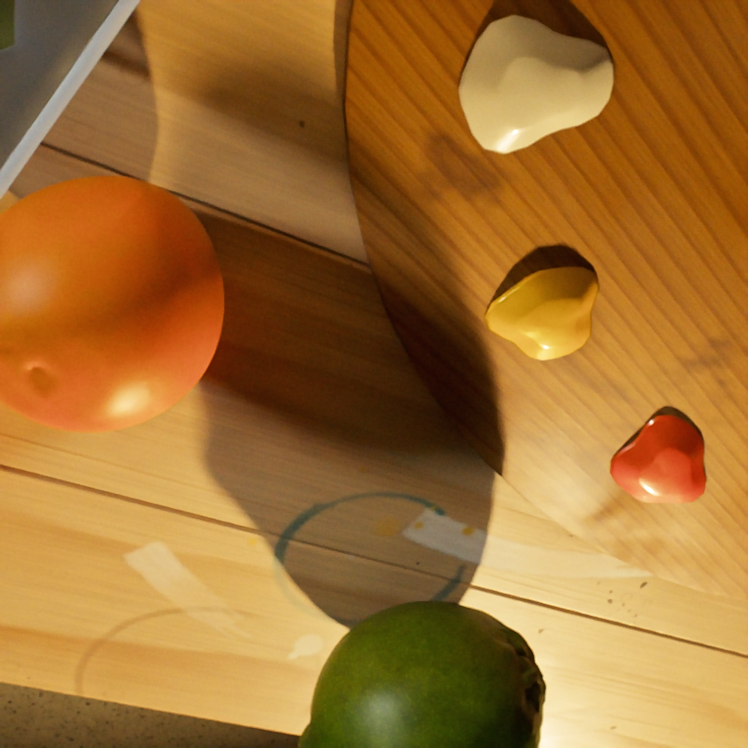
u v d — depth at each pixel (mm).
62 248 151
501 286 209
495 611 284
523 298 209
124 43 173
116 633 272
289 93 182
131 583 260
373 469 244
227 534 252
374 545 261
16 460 229
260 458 237
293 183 193
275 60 178
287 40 176
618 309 216
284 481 243
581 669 307
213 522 249
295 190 194
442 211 196
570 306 209
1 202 189
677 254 209
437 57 177
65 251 151
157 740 1581
